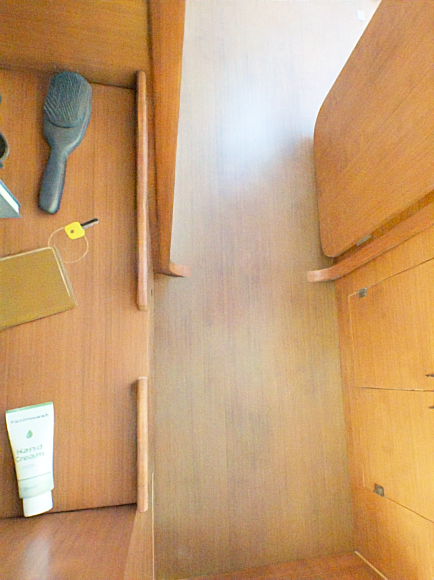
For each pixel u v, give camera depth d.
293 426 1.363
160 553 1.194
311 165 1.540
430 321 0.959
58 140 0.424
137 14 0.380
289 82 1.571
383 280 1.167
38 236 0.421
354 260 1.258
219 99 1.478
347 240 1.272
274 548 1.284
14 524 0.360
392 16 1.014
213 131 1.451
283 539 1.296
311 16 1.649
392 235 1.050
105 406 0.413
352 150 1.233
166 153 0.601
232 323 1.361
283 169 1.505
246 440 1.313
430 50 0.873
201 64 1.480
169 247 1.036
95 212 0.441
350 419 1.374
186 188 1.391
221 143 1.453
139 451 0.383
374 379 1.215
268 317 1.399
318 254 1.489
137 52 0.424
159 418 1.251
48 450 0.378
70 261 0.426
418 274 1.002
